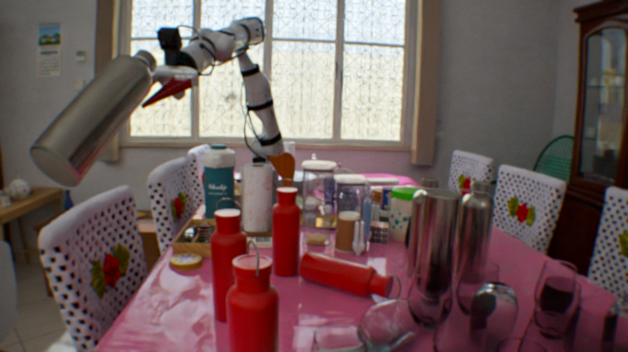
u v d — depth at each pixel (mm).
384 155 2729
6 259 921
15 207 1923
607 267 1191
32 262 2574
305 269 915
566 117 2675
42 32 2317
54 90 2403
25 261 2569
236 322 476
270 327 485
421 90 2549
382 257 1114
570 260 2005
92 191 2553
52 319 1873
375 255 1129
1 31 2274
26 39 2312
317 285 923
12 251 2529
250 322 472
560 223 2116
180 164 1579
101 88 510
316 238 1209
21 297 2045
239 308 471
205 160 1368
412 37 2606
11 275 962
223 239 701
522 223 1569
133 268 1004
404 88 2670
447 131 2748
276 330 498
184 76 698
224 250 700
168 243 1313
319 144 2638
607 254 1248
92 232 818
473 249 908
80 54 2368
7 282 939
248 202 1249
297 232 950
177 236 1099
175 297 816
